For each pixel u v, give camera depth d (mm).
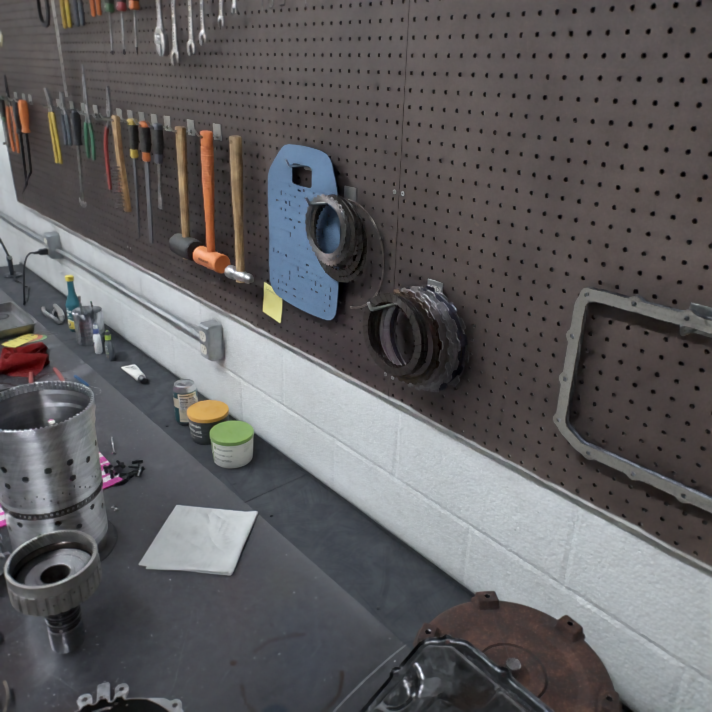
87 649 1136
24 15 2289
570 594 1091
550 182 905
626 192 828
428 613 1231
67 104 2198
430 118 1037
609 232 858
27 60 2383
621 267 879
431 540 1334
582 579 1062
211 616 1208
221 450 1630
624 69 793
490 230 1002
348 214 1177
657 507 905
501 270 1005
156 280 2059
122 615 1206
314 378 1514
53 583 1023
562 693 913
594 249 880
